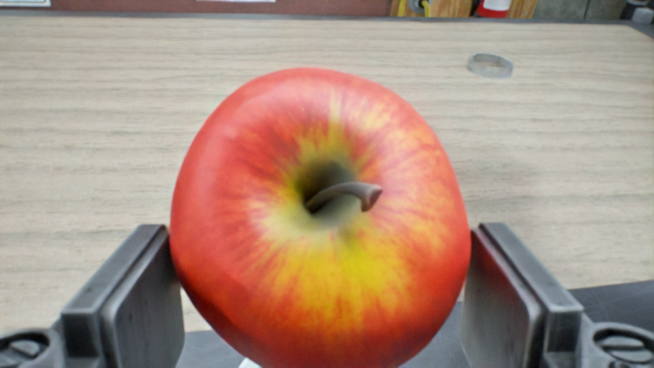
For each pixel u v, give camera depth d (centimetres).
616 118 76.9
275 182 9.9
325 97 10.1
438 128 69.6
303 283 9.0
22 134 59.9
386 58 88.4
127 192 52.9
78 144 59.2
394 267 9.1
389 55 89.7
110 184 53.7
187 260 10.0
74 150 58.2
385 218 9.3
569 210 56.9
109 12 95.5
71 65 75.8
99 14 94.2
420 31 101.4
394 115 10.2
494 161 63.9
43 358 7.3
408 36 98.4
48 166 55.3
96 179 54.2
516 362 9.0
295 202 10.3
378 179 9.6
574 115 76.5
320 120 9.9
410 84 80.5
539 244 51.7
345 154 9.8
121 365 8.6
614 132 73.1
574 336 8.3
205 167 10.0
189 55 82.4
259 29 94.7
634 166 65.8
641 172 64.8
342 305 9.0
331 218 9.6
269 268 9.2
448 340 41.2
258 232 9.5
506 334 9.4
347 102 10.1
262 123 9.9
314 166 10.0
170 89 72.3
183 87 73.1
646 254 51.8
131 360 9.0
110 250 46.0
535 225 54.2
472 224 53.4
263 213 9.7
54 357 7.3
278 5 111.9
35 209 49.6
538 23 112.5
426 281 9.4
